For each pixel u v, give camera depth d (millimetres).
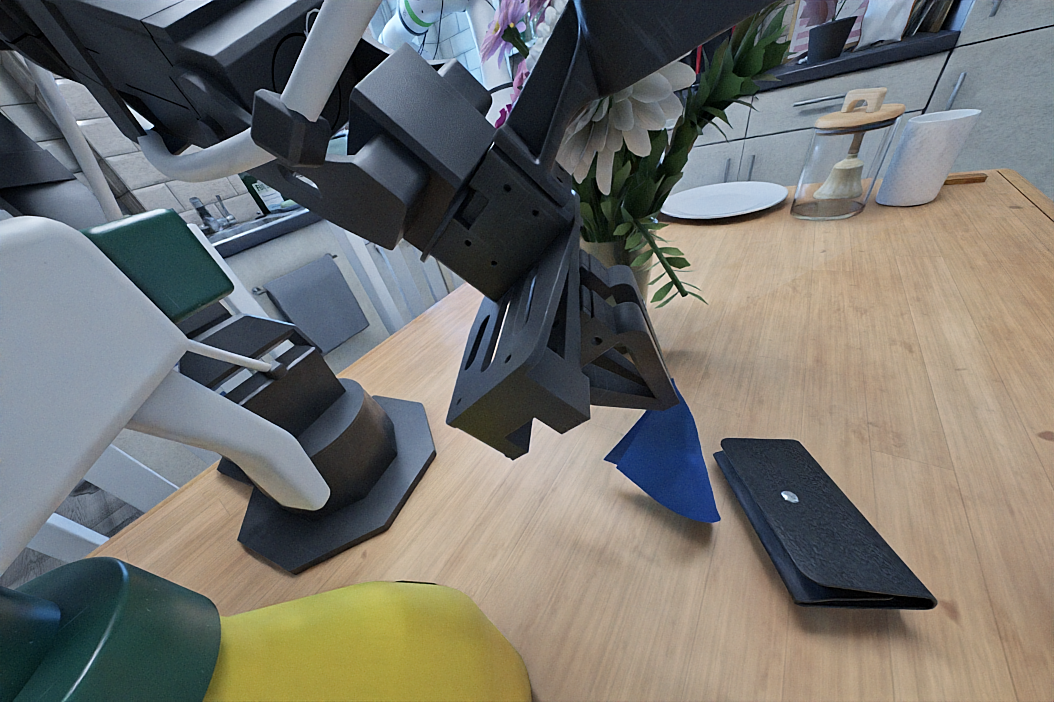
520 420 87
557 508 277
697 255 576
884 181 555
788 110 1235
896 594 165
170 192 1212
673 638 198
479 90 106
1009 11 906
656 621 206
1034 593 179
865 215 550
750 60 213
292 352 310
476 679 118
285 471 72
